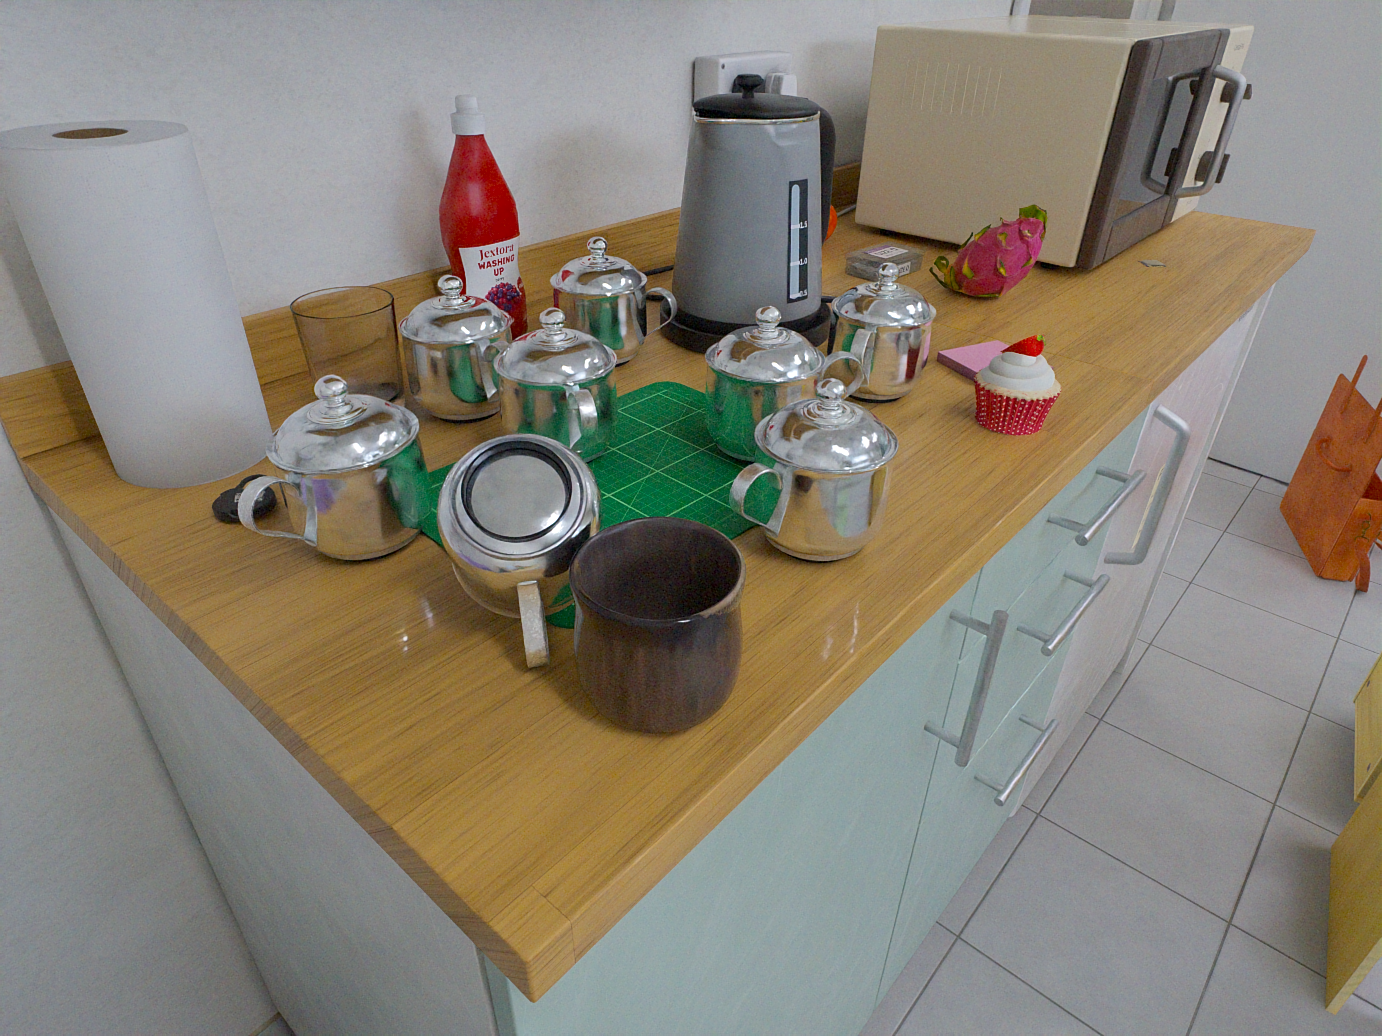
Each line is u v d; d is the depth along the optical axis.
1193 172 1.258
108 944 0.897
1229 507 2.361
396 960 0.517
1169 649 1.864
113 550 0.566
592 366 0.616
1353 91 2.051
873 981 1.031
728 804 0.429
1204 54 1.087
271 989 1.055
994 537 0.611
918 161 1.155
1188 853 1.435
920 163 1.154
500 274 0.841
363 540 0.530
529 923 0.351
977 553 0.593
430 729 0.438
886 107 1.154
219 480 0.642
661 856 0.393
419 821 0.391
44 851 0.809
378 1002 0.612
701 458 0.676
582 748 0.429
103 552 0.589
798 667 0.480
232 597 0.525
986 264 0.974
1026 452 0.697
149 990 0.958
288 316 0.779
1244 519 2.310
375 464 0.509
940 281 1.048
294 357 0.797
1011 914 1.338
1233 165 2.271
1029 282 1.073
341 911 0.568
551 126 0.935
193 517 0.599
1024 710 1.124
